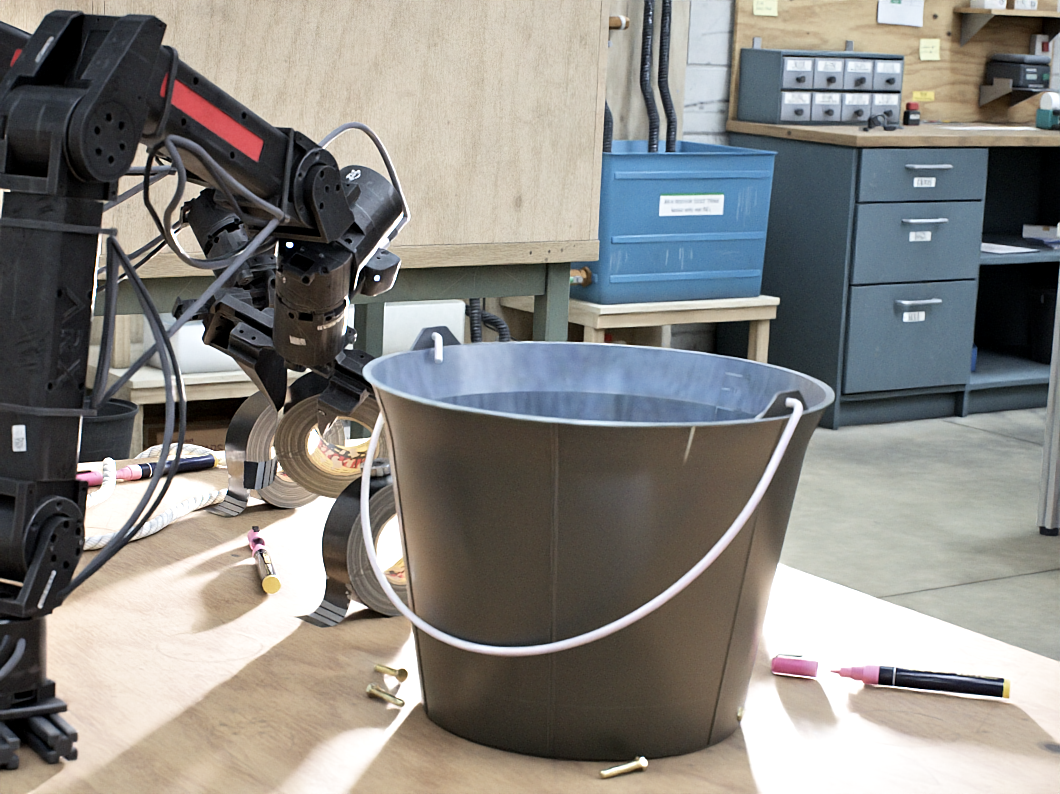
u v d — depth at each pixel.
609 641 1.444
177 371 1.457
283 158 1.621
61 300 1.435
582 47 3.617
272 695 1.580
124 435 5.451
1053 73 8.154
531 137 3.590
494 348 1.675
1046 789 1.462
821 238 6.968
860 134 6.825
